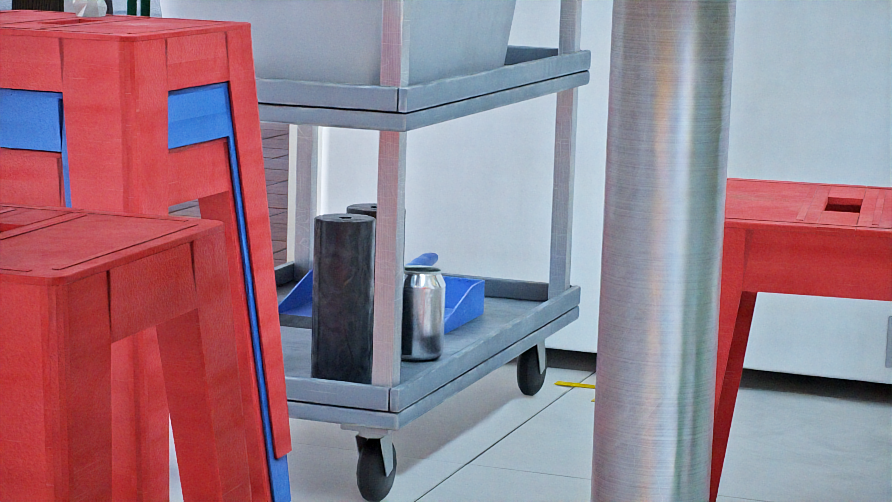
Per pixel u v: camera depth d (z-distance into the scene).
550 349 3.442
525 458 2.770
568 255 3.089
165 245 1.533
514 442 2.849
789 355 3.145
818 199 1.869
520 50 3.088
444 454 2.780
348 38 2.538
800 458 2.814
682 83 1.307
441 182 3.289
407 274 2.691
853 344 3.111
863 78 3.051
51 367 1.389
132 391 2.006
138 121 1.998
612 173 1.339
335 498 2.560
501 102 2.694
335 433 2.869
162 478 2.042
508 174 3.250
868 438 2.932
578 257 3.232
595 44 3.175
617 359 1.347
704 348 1.346
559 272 3.088
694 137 1.314
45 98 2.020
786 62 3.084
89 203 2.007
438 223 3.300
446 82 2.496
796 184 1.964
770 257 1.721
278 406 2.298
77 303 1.408
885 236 1.700
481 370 2.712
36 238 1.534
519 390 3.150
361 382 2.551
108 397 1.450
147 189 2.014
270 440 2.289
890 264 1.701
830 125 3.076
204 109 2.140
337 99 2.406
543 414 3.007
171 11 2.610
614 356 1.348
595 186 3.207
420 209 3.307
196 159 2.134
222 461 1.628
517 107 3.230
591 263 3.227
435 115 2.469
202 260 1.595
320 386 2.465
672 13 1.300
